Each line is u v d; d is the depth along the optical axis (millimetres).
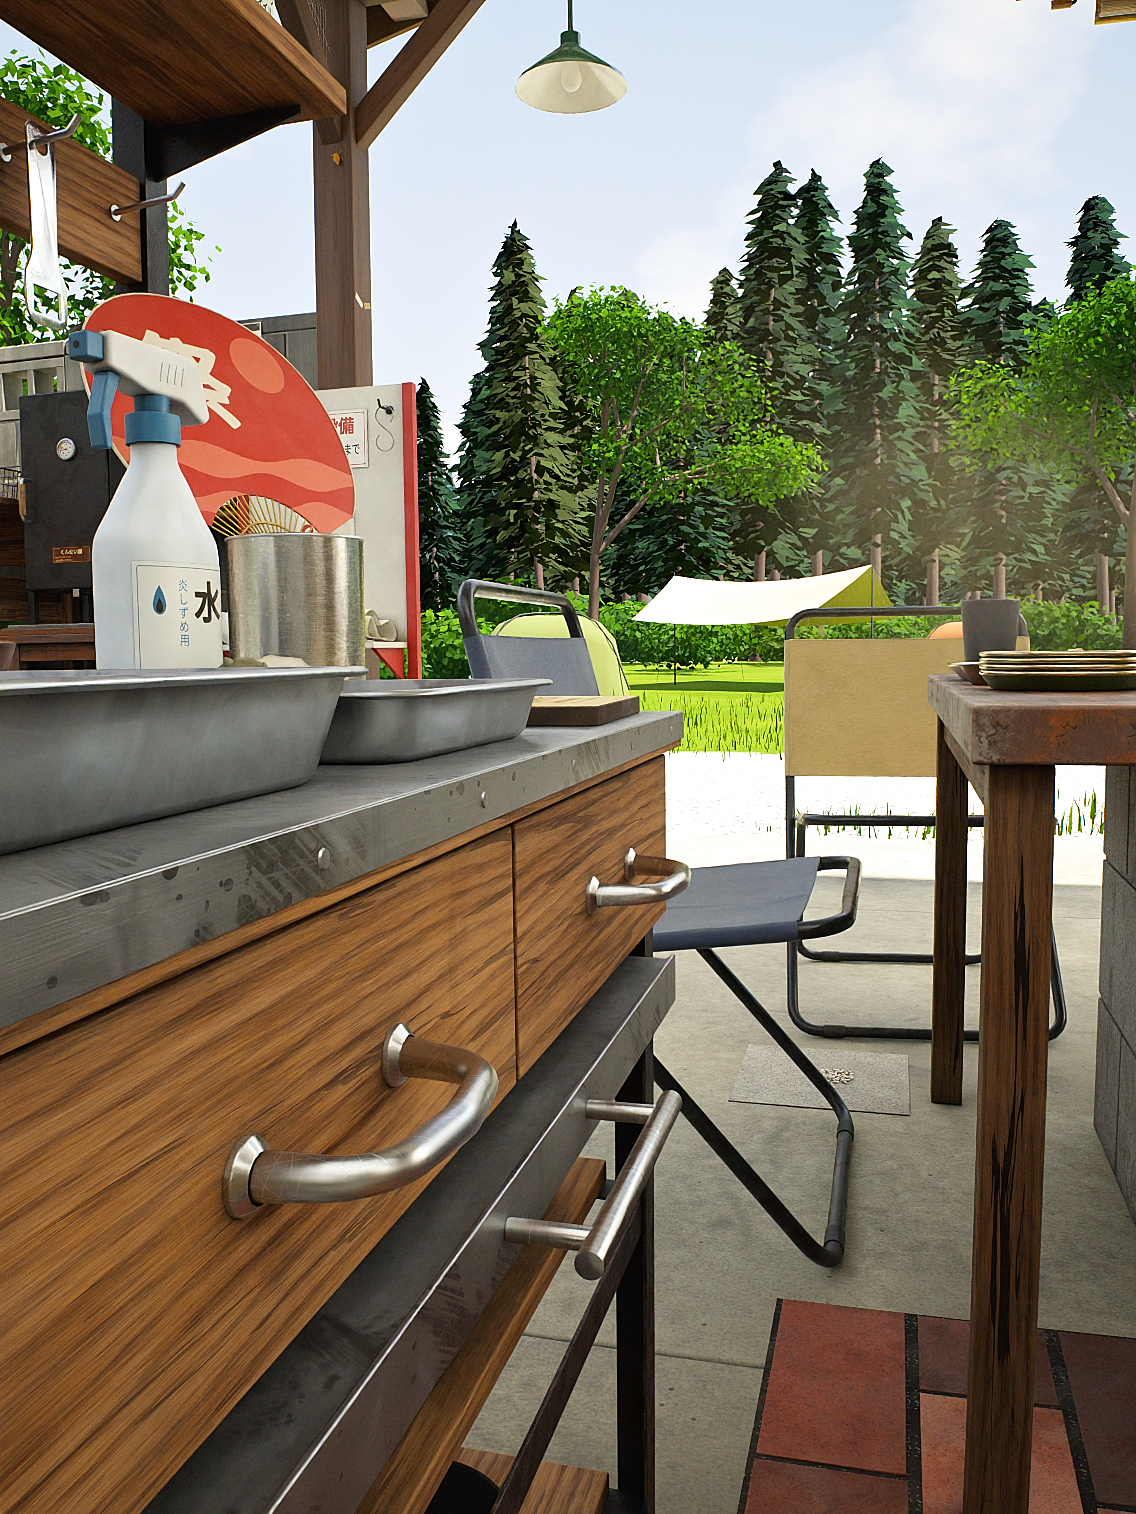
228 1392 292
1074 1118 1904
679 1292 1407
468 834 436
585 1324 710
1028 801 919
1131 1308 1343
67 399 3360
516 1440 1138
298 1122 328
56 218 765
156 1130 263
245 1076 300
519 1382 1233
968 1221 1567
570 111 3239
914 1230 1546
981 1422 968
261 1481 299
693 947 1450
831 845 4641
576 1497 891
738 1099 2013
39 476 3406
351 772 446
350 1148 360
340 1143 353
